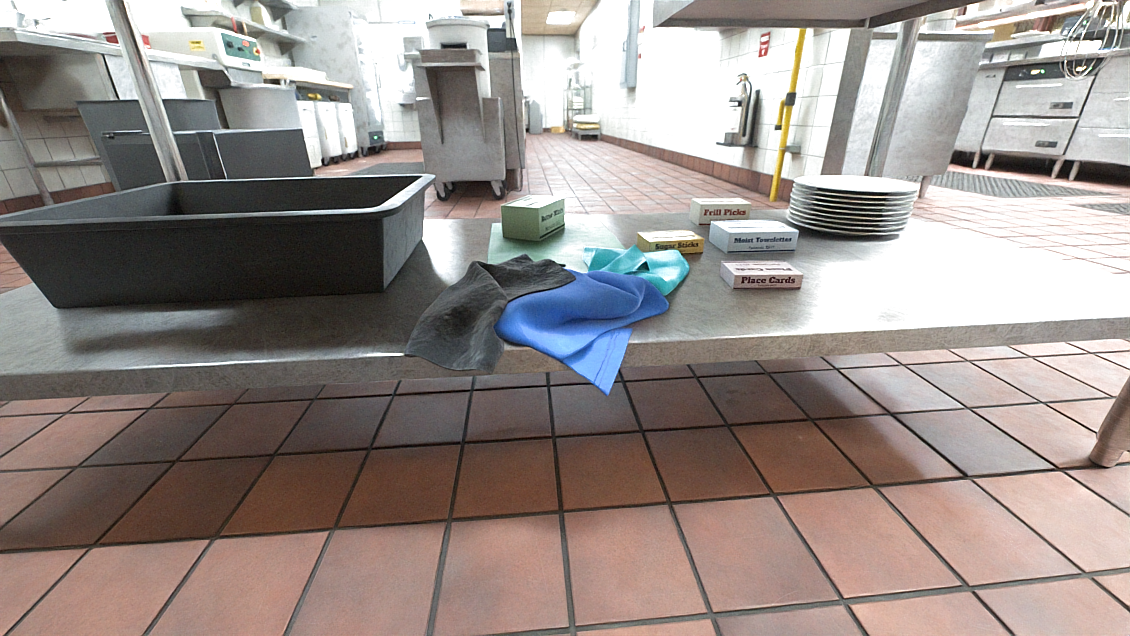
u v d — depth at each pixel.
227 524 0.615
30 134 2.595
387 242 0.643
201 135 1.391
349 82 5.754
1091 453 0.698
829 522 0.604
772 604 0.505
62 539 0.592
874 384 0.907
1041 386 0.891
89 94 2.442
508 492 0.662
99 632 0.483
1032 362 0.976
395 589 0.527
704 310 0.584
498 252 0.800
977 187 3.138
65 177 2.790
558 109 13.335
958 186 3.182
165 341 0.522
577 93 13.067
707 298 0.621
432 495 0.658
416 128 7.285
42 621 0.494
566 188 3.329
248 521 0.618
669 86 4.813
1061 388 0.883
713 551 0.568
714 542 0.579
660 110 5.163
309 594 0.522
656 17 0.936
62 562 0.561
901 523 0.600
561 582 0.533
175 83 2.853
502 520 0.616
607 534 0.593
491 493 0.660
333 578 0.540
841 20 0.992
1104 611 0.488
